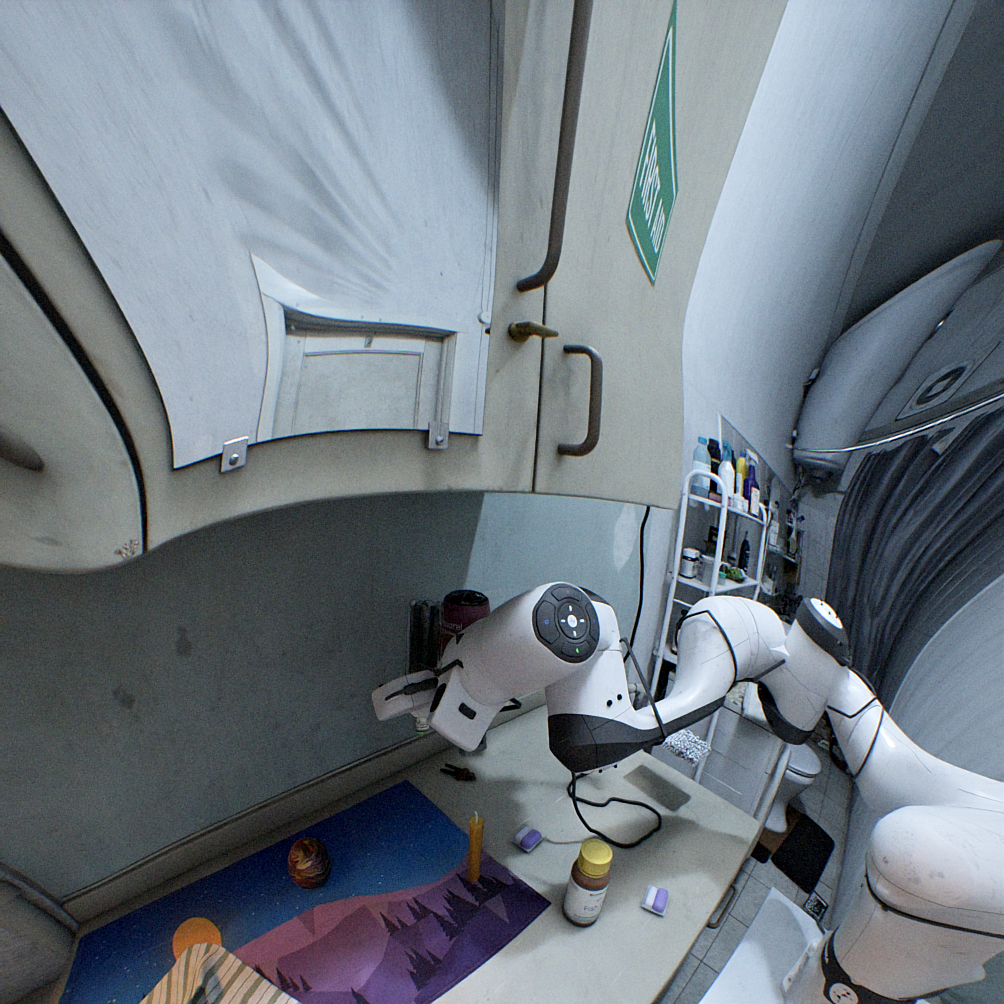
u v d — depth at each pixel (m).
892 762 0.382
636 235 0.275
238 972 0.473
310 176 0.139
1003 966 0.954
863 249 1.742
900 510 1.912
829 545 2.778
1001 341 2.070
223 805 0.630
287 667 0.634
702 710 0.515
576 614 0.400
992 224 1.871
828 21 0.899
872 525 2.001
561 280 0.243
